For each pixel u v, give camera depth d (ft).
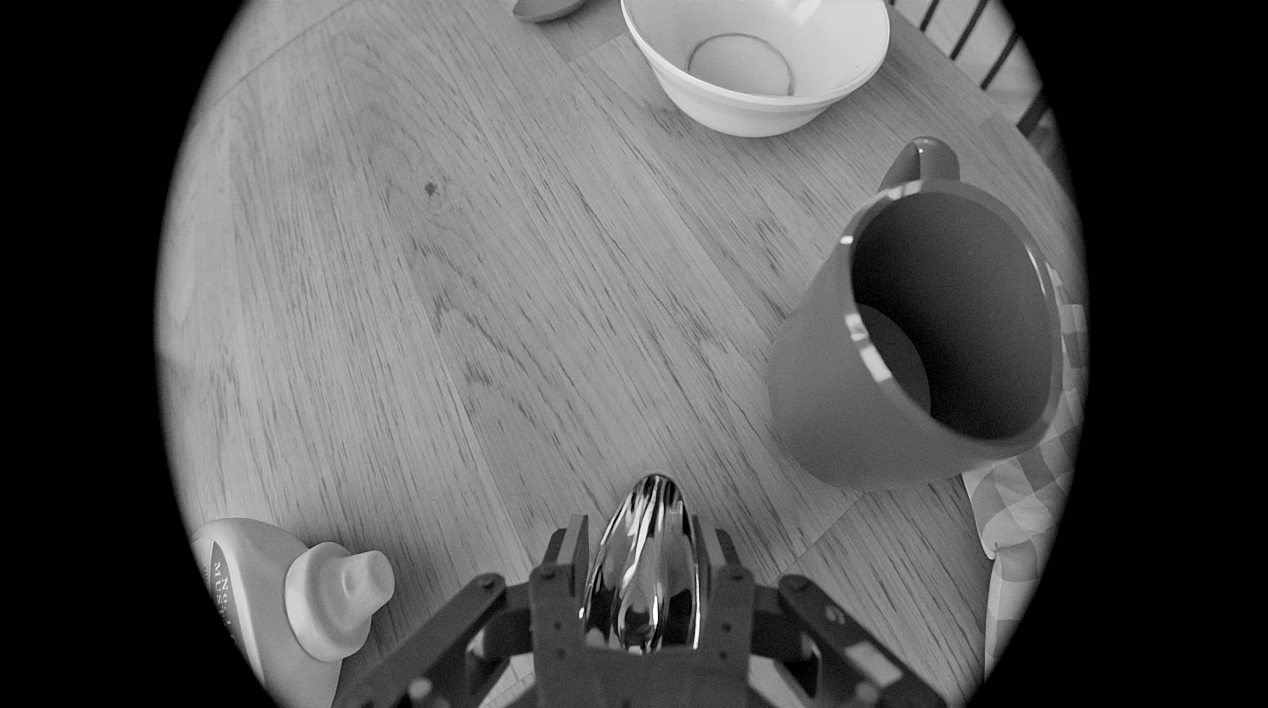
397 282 0.765
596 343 0.706
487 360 0.704
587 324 0.718
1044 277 0.387
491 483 0.636
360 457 0.656
